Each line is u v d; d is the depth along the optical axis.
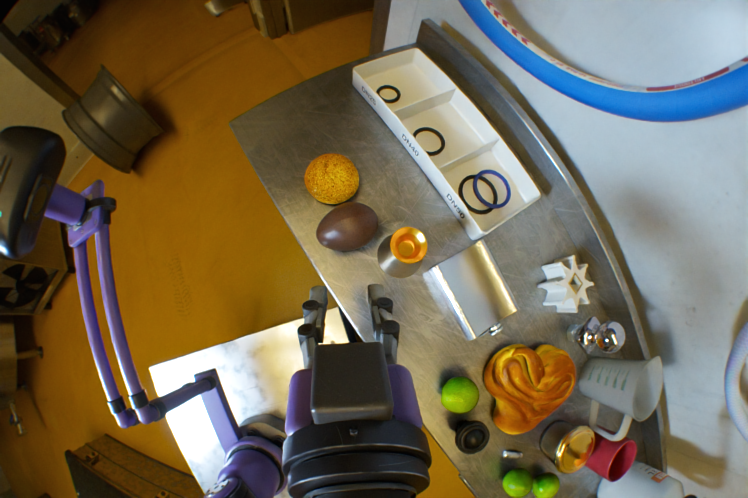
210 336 1.076
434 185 0.381
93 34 0.857
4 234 0.051
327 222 0.316
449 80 0.358
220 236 1.095
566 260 0.378
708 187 0.178
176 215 1.066
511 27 0.219
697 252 0.238
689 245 0.247
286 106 0.363
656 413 0.374
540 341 0.400
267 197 1.127
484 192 0.393
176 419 0.465
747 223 0.138
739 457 0.186
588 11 0.164
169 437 1.019
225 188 1.102
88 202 0.163
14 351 0.585
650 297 0.363
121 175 1.013
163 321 1.044
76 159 0.873
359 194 0.372
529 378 0.359
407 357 0.373
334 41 1.190
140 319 1.025
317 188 0.337
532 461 0.394
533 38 0.266
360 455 0.093
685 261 0.265
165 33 1.031
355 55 1.202
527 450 0.393
